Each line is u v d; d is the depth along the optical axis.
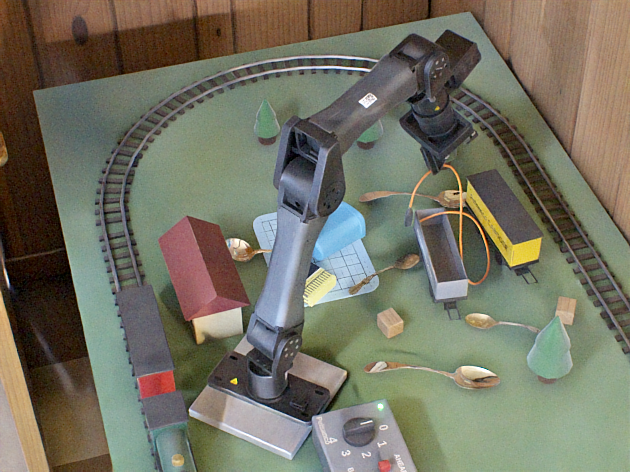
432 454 1.899
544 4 2.384
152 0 2.788
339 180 1.742
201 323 2.028
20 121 2.902
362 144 2.420
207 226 2.131
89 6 2.752
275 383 1.917
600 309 2.110
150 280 2.169
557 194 2.302
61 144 2.436
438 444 1.913
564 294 2.136
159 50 2.882
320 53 2.645
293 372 1.995
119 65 2.884
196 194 2.328
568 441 1.914
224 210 2.296
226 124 2.476
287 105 2.518
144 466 1.888
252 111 2.505
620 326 2.078
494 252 2.211
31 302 3.179
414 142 2.431
